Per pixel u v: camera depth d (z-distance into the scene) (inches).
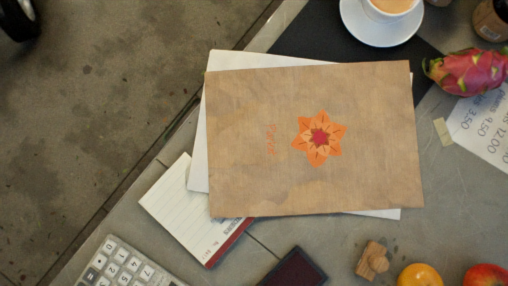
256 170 29.31
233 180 28.97
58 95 65.76
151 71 66.36
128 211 29.09
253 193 28.94
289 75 30.23
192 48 66.91
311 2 31.14
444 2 30.17
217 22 67.54
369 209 28.98
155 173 29.46
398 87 30.16
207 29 67.37
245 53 30.58
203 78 66.23
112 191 63.71
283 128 29.71
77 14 67.64
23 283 61.79
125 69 66.39
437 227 29.01
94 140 64.79
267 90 30.10
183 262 28.62
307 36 30.77
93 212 63.26
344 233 28.93
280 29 30.98
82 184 63.84
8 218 63.09
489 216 29.13
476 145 29.80
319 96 30.05
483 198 29.30
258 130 29.69
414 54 30.61
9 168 64.14
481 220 29.09
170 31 67.30
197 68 66.46
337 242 28.84
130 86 66.01
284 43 30.69
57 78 66.15
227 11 67.81
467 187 29.40
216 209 28.21
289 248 28.78
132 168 64.23
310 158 29.42
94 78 66.17
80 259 28.62
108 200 63.56
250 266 28.60
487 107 30.19
